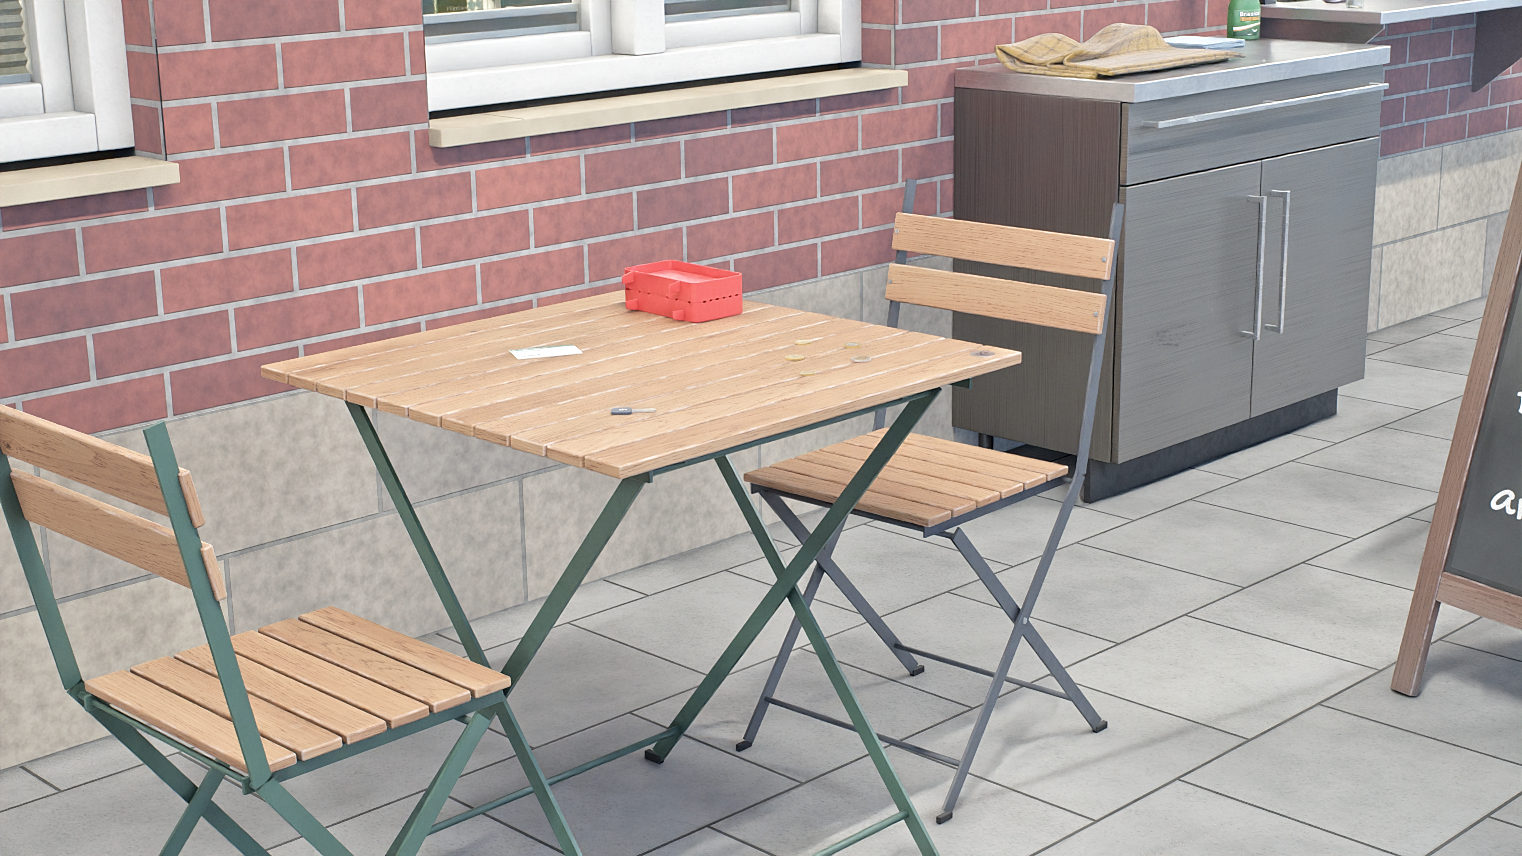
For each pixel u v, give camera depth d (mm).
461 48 3892
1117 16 4985
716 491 4327
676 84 4274
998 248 3295
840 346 2811
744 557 4266
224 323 3459
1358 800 3148
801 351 2787
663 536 4244
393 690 2424
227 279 3448
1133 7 5023
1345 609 3924
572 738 3415
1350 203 4972
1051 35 4559
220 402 3480
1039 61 4481
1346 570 4132
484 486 3899
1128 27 4675
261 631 2606
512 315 3027
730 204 4212
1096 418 4512
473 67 3919
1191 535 4354
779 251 4333
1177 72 4452
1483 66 6211
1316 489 4645
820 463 3266
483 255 3805
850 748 3360
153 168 3281
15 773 3317
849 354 2767
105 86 3340
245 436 3522
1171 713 3473
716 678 3178
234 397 3497
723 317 2999
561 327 2955
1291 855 2982
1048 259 3234
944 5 4552
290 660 2504
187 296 3403
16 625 3294
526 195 3849
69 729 3391
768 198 4284
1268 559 4202
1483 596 3414
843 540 4359
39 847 3068
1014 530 4404
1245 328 4750
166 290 3374
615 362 2744
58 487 2296
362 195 3602
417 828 2371
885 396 2585
